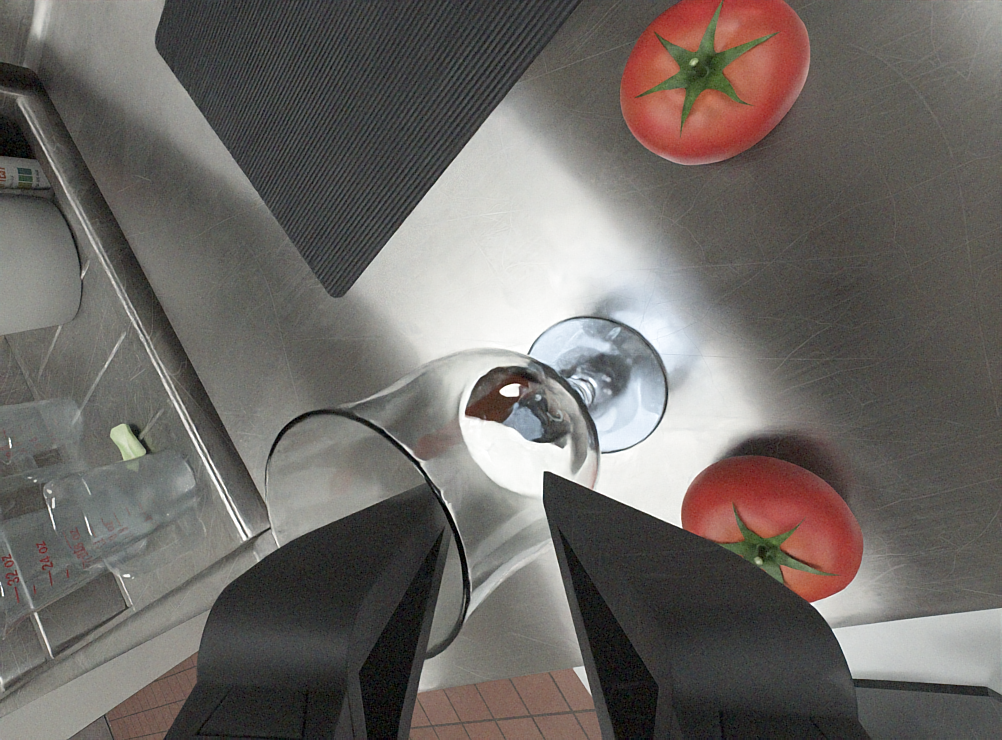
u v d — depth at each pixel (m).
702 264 0.224
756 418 0.223
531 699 1.495
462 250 0.293
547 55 0.245
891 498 0.202
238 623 0.066
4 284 0.540
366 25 0.298
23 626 1.352
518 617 0.319
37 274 0.561
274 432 0.431
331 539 0.089
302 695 0.063
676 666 0.060
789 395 0.214
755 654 0.060
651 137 0.190
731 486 0.195
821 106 0.192
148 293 0.518
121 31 0.450
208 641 0.066
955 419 0.187
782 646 0.060
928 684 0.357
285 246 0.379
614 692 0.090
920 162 0.180
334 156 0.331
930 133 0.177
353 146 0.320
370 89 0.305
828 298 0.201
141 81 0.448
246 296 0.418
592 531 0.092
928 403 0.190
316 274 0.361
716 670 0.060
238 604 0.068
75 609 1.037
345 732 0.063
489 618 0.333
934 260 0.182
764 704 0.059
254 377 0.433
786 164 0.201
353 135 0.319
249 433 0.453
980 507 0.188
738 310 0.219
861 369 0.199
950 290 0.182
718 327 0.225
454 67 0.271
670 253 0.230
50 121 0.556
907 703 0.360
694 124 0.178
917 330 0.188
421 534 0.100
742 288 0.217
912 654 0.360
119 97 0.473
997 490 0.185
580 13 0.233
